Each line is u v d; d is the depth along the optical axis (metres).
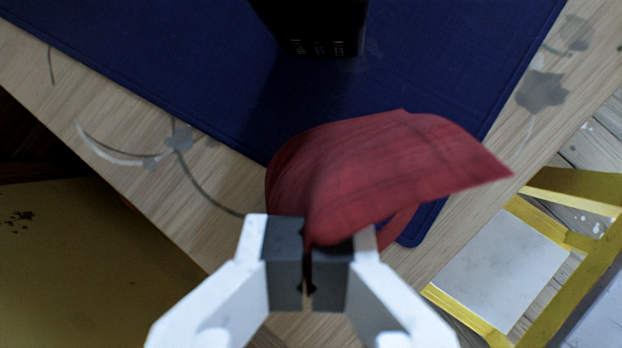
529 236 0.862
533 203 1.166
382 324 0.075
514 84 0.291
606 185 0.416
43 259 0.671
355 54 0.282
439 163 0.087
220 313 0.072
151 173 0.324
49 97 0.328
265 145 0.312
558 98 0.291
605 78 0.288
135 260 0.849
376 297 0.074
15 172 0.834
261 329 1.270
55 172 0.937
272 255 0.083
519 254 0.867
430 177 0.083
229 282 0.076
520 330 1.196
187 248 0.326
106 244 0.823
